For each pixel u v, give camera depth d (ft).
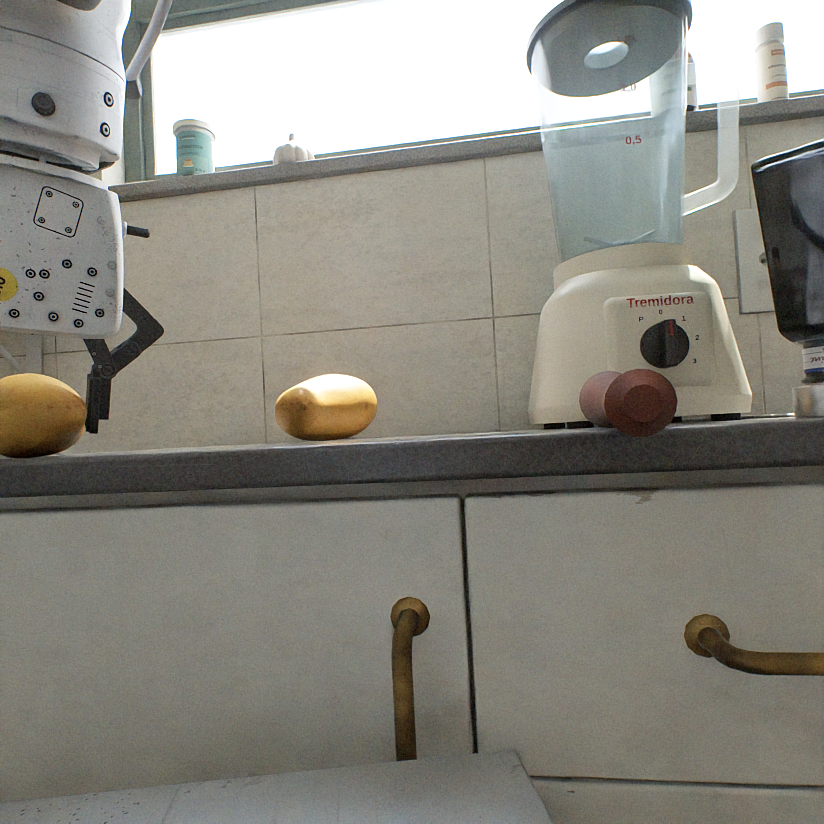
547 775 0.968
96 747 1.093
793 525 0.918
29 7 1.003
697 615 0.937
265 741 1.043
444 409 2.303
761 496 0.926
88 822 0.727
